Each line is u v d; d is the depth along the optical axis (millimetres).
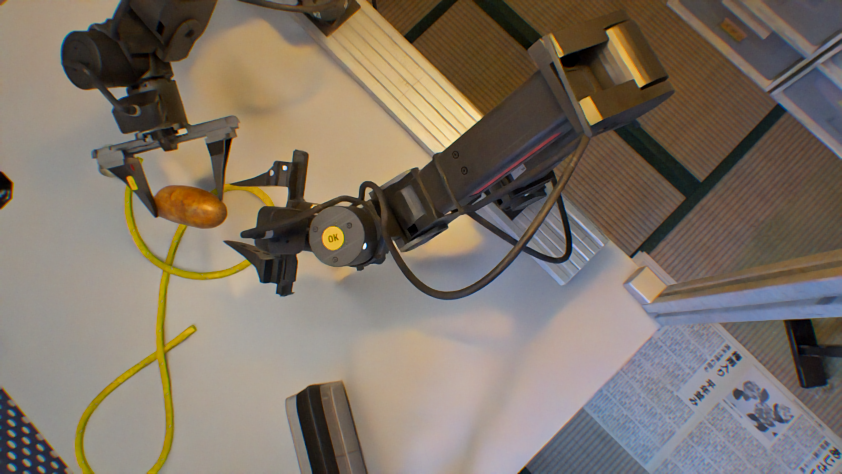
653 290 922
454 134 969
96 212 988
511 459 924
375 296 962
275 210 675
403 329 954
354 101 1009
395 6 1986
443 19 1978
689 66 1942
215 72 1020
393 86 980
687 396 1791
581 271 964
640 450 1771
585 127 535
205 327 959
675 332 1818
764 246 1856
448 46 1964
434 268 968
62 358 955
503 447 927
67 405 944
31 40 1033
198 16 741
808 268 571
